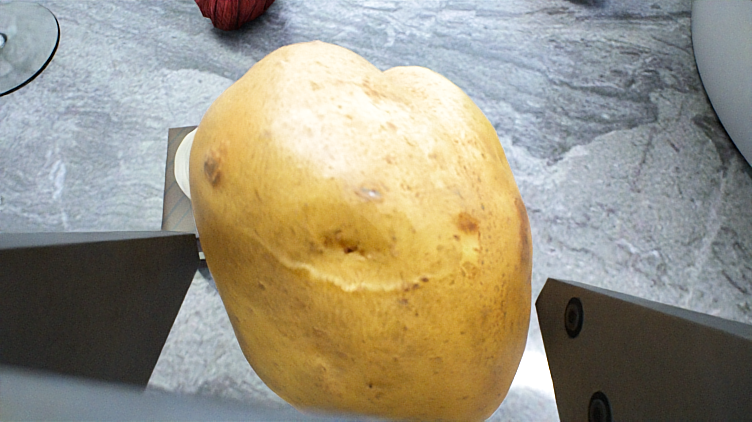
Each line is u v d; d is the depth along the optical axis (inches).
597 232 8.95
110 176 9.85
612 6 10.88
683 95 9.94
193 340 8.56
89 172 9.91
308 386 4.04
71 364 2.73
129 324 3.41
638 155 9.49
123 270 3.23
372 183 3.26
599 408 3.35
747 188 9.13
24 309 2.27
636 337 3.06
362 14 11.10
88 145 10.15
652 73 10.17
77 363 2.79
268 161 3.27
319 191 3.20
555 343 4.26
